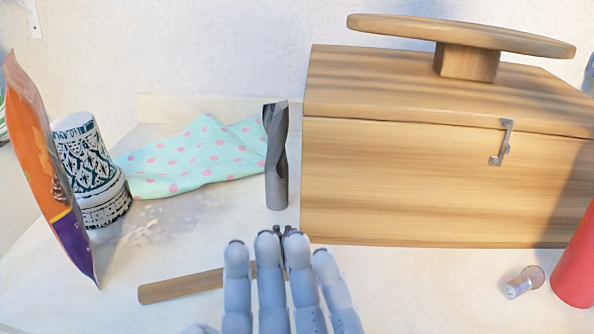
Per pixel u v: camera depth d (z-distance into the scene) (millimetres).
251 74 525
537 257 320
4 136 473
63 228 239
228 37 497
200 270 305
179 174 410
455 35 290
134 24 497
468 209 306
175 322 258
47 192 221
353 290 292
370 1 449
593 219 236
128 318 257
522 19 430
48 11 491
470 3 431
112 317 256
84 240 257
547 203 297
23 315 244
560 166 275
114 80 551
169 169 427
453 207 305
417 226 319
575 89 346
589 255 241
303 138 278
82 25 502
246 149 454
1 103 434
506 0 420
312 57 375
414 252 330
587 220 244
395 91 288
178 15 485
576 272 254
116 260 309
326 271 169
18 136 194
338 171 292
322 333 171
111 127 602
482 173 285
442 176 289
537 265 311
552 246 326
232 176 413
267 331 177
